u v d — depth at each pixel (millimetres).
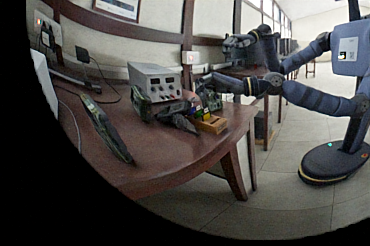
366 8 7680
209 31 1450
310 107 366
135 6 670
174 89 503
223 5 1758
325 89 3043
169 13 968
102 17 411
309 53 868
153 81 415
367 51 579
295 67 856
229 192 234
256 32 695
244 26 2316
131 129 136
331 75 4394
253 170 404
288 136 1273
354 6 734
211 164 197
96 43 346
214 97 490
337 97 379
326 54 7713
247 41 626
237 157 335
